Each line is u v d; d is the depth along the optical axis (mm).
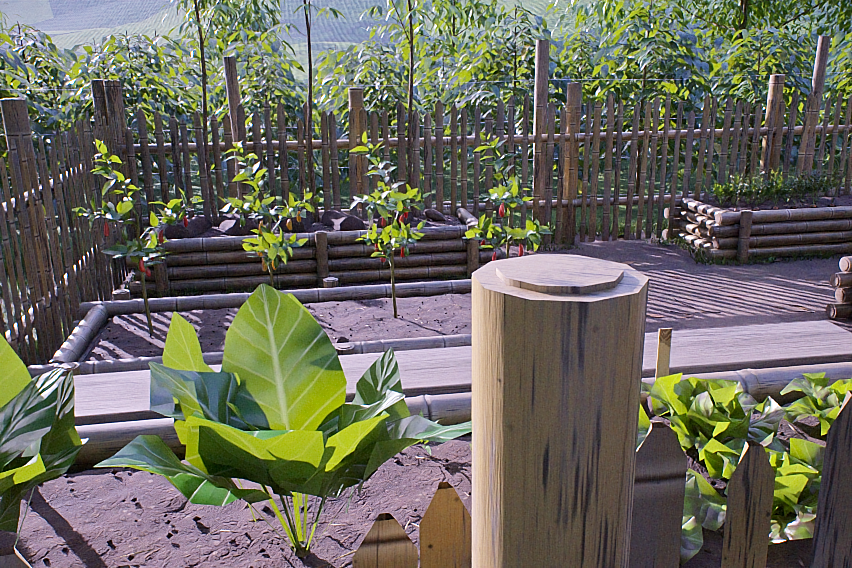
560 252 5375
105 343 2938
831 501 674
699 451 1175
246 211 2839
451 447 1301
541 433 423
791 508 1037
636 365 434
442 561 624
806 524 992
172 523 1105
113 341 2952
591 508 436
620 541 455
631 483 466
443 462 1260
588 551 444
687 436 1211
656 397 1253
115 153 4677
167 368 981
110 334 3051
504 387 429
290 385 1031
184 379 984
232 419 1001
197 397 979
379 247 3181
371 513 1120
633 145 5396
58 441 1012
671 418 1241
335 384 1013
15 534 1084
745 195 5667
